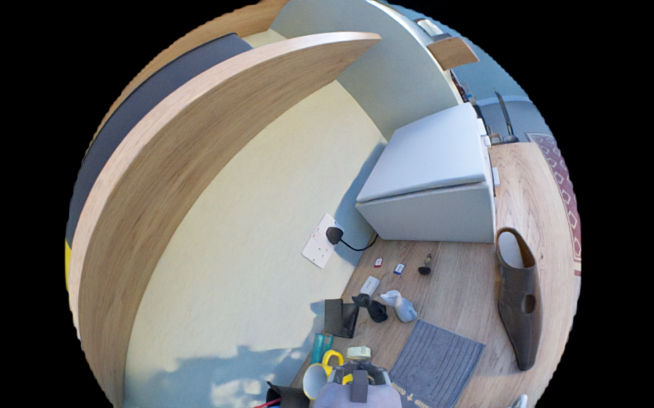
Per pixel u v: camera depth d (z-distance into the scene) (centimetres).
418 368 23.2
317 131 44.9
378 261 50.4
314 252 46.9
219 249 34.1
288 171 41.5
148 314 24.8
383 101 47.3
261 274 40.1
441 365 20.7
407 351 26.6
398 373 25.2
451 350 21.0
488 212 21.7
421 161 31.1
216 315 34.3
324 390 14.5
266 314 41.4
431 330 25.6
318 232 46.9
